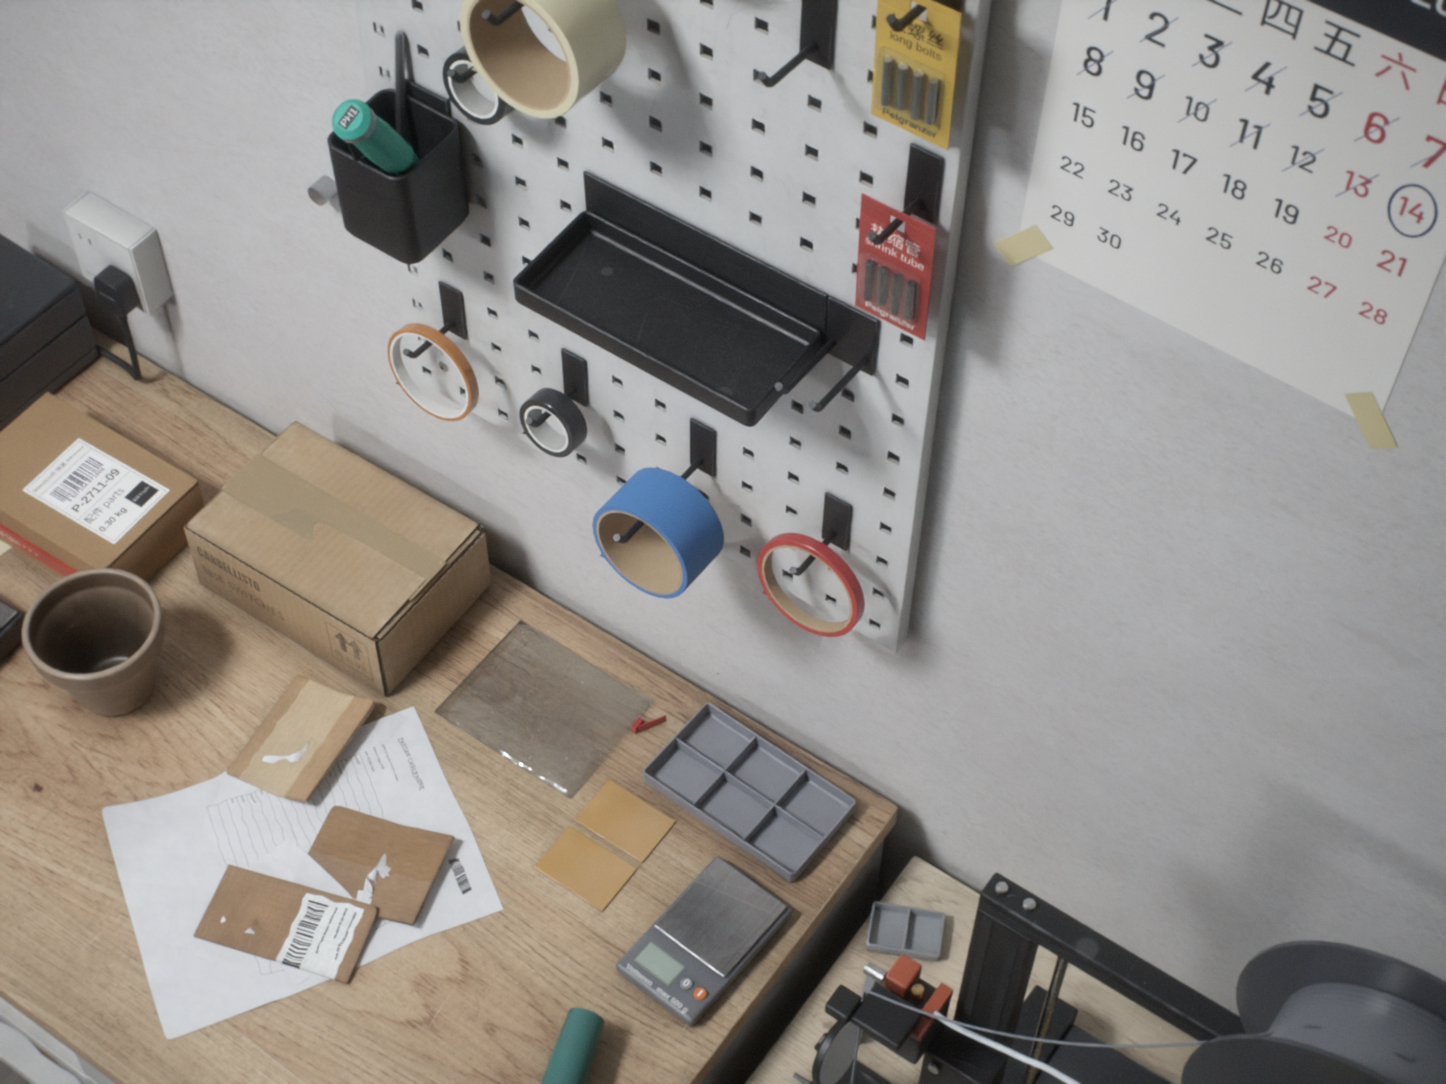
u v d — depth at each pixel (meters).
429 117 1.593
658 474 1.669
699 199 1.483
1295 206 1.210
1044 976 1.861
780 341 1.509
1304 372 1.290
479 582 1.991
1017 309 1.402
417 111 1.597
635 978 1.773
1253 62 1.162
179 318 2.113
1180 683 1.563
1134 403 1.396
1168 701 1.586
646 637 1.987
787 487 1.652
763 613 1.838
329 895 1.820
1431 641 1.380
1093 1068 1.763
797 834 1.869
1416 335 1.221
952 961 1.868
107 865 1.844
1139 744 1.643
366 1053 1.747
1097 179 1.285
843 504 1.617
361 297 1.881
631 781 1.900
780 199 1.433
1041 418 1.459
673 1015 1.770
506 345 1.753
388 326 1.887
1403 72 1.111
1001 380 1.457
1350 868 1.591
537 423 1.700
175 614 1.997
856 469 1.584
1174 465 1.413
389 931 1.810
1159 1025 1.836
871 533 1.627
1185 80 1.197
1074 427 1.446
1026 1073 1.590
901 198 1.364
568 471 1.871
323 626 1.916
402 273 1.773
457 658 1.973
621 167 1.510
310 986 1.780
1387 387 1.259
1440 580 1.339
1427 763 1.461
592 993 1.781
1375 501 1.327
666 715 1.940
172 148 1.902
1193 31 1.172
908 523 1.591
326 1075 1.736
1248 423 1.347
